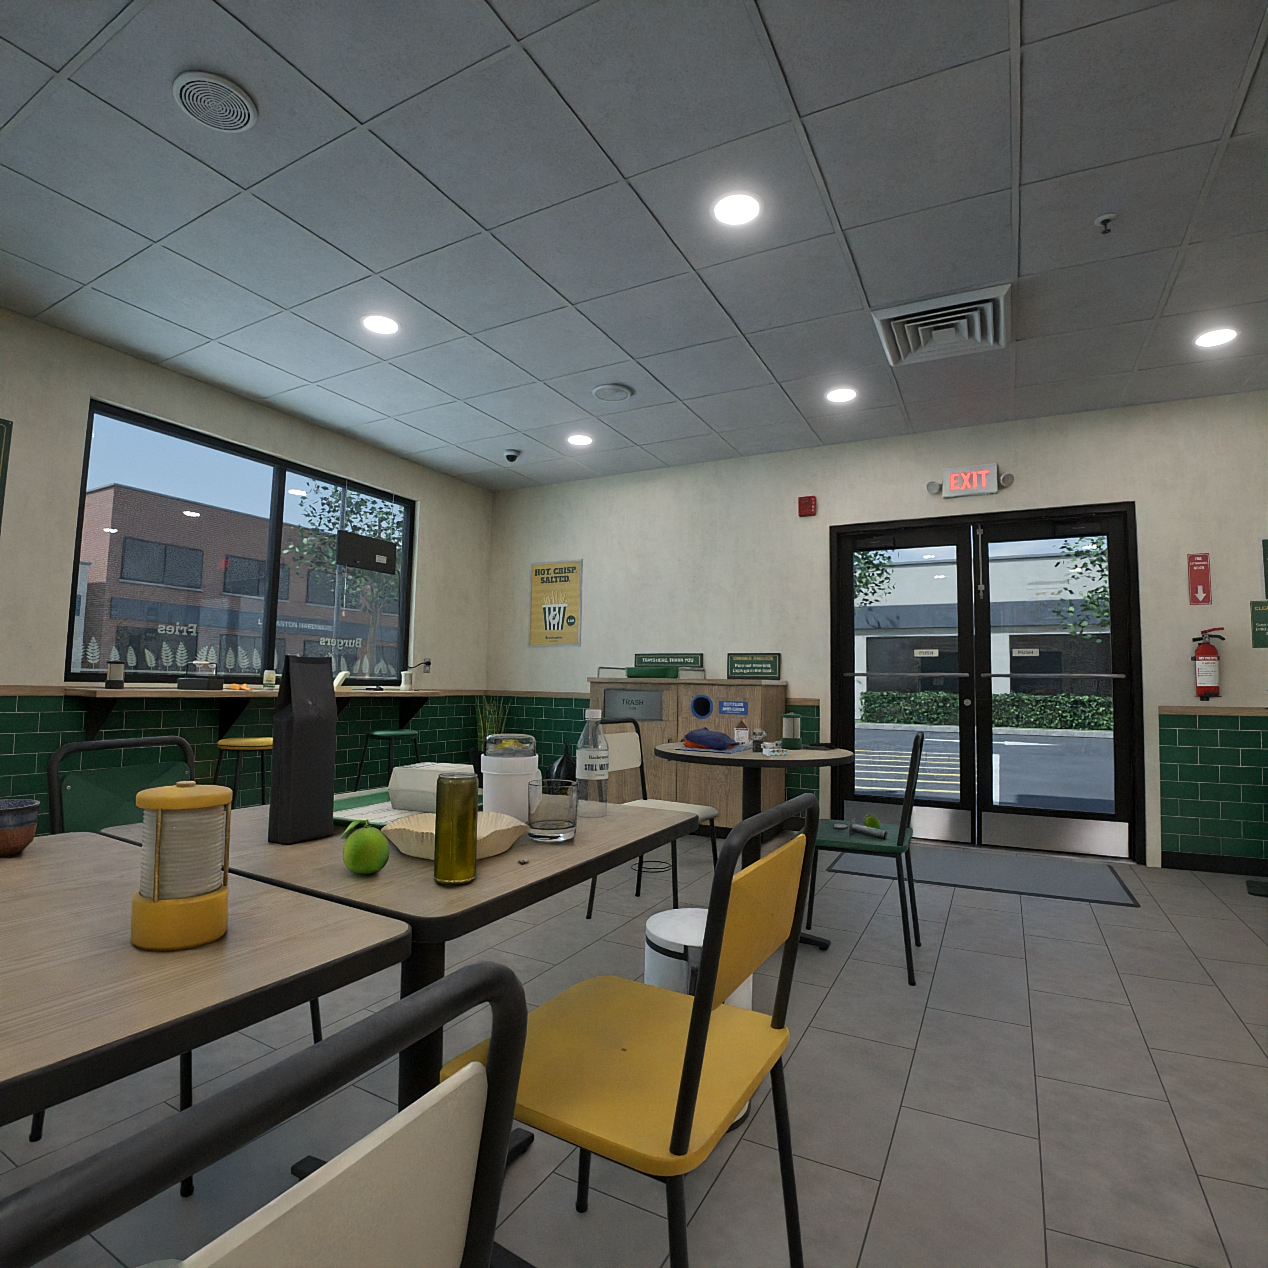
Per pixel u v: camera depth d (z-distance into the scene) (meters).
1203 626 3.820
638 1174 1.373
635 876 3.626
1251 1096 1.592
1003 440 4.403
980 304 2.989
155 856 0.621
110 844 0.994
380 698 5.185
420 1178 0.353
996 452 4.418
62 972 0.557
